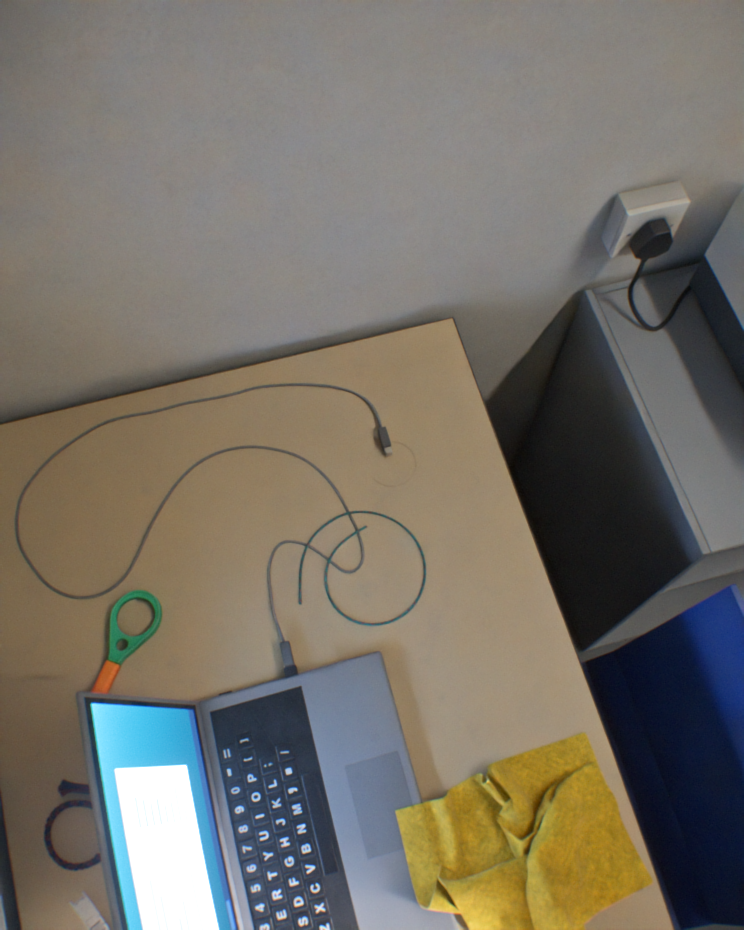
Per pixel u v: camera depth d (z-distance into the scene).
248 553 1.052
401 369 1.157
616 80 0.883
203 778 0.912
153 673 0.994
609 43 0.832
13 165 0.770
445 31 0.768
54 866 0.910
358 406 1.134
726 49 0.878
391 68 0.791
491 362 1.400
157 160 0.816
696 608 1.037
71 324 1.009
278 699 0.968
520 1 0.757
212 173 0.851
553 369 1.460
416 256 1.073
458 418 1.127
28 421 1.125
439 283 1.143
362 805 0.923
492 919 0.887
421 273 1.110
